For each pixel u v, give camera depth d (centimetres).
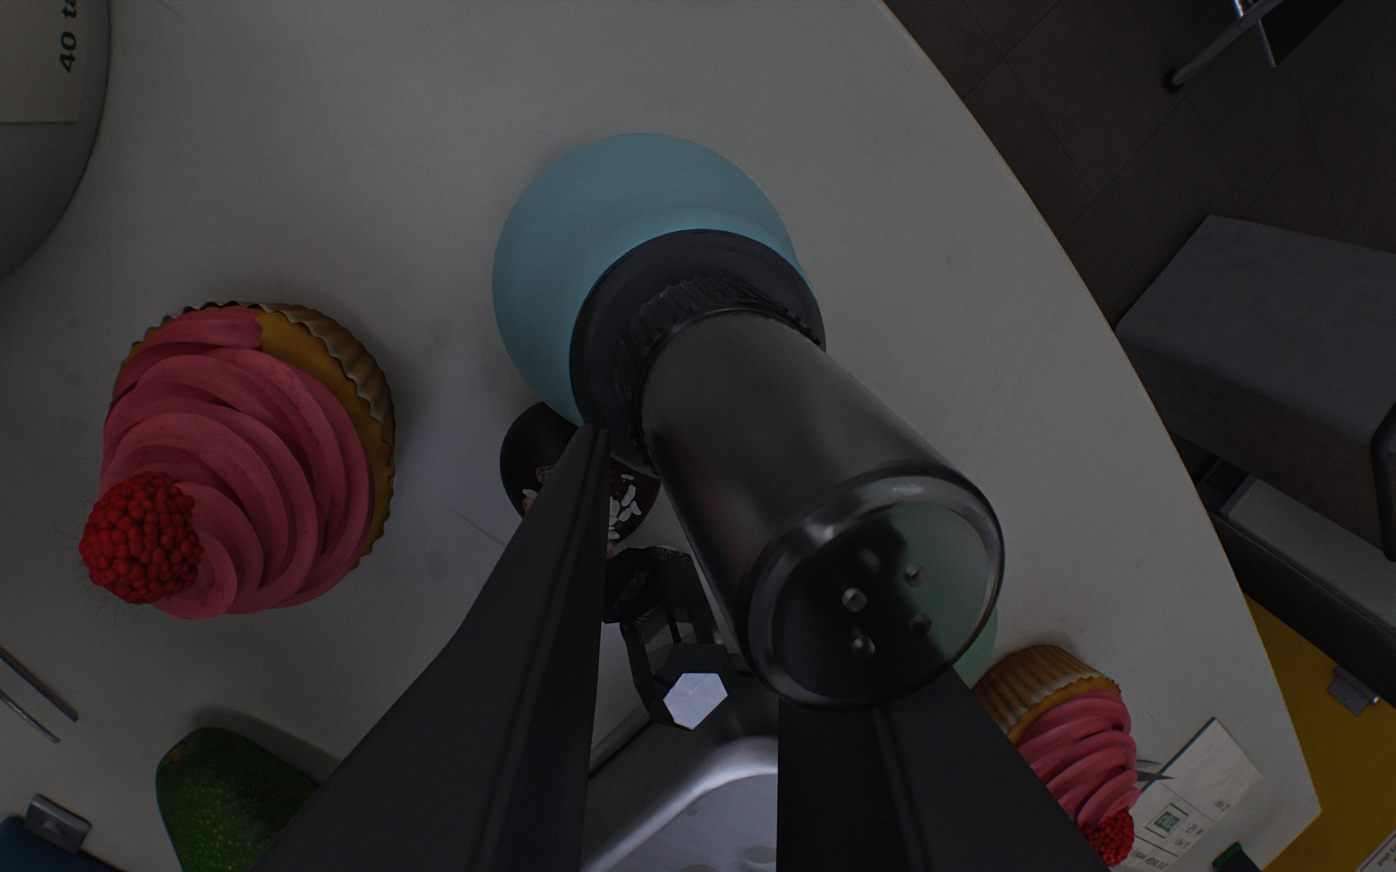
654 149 10.3
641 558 17.7
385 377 15.3
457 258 14.7
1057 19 100.5
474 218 14.4
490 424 16.4
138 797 18.3
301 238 13.6
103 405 13.7
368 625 17.8
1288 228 130.0
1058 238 117.6
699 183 9.4
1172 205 120.3
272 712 18.2
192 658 16.9
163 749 17.8
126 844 19.0
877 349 18.0
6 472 13.4
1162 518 23.5
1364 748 89.6
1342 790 88.8
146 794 18.3
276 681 17.8
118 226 12.3
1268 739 35.8
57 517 14.3
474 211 14.4
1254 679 31.4
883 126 15.6
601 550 6.7
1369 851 79.4
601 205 9.1
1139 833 34.7
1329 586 110.8
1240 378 98.2
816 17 14.2
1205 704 30.7
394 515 16.7
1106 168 113.9
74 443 13.8
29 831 17.3
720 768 18.0
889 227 16.7
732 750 18.1
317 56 12.2
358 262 14.1
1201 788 34.7
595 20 13.3
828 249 16.6
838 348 17.7
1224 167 119.6
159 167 12.1
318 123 12.7
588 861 18.8
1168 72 108.5
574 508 5.6
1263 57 111.1
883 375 18.3
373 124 13.1
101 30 10.1
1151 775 30.0
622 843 18.6
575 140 14.2
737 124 14.9
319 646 17.7
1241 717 32.9
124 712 17.0
